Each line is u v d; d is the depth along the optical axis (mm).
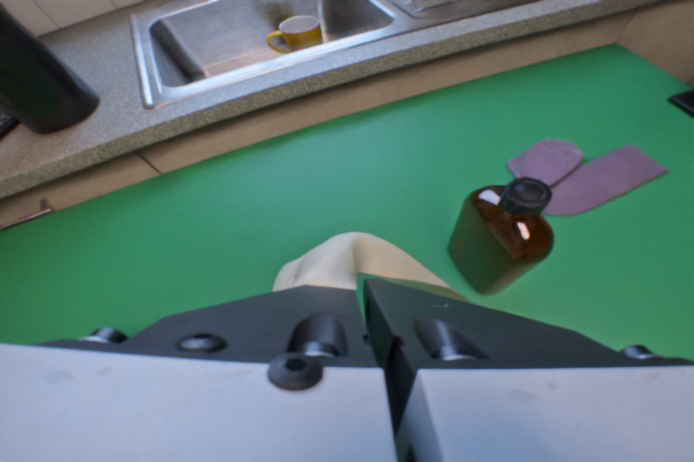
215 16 779
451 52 592
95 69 656
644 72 574
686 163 469
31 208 642
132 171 653
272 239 487
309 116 682
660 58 870
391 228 473
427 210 481
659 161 476
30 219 615
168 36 778
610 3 588
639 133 506
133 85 602
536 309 395
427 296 83
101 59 675
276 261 469
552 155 501
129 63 648
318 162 548
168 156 652
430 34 570
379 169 527
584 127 524
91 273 495
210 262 480
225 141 668
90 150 531
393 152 541
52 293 485
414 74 664
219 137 653
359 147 554
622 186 460
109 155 554
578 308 389
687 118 510
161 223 526
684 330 359
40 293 488
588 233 434
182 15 753
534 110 554
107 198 568
